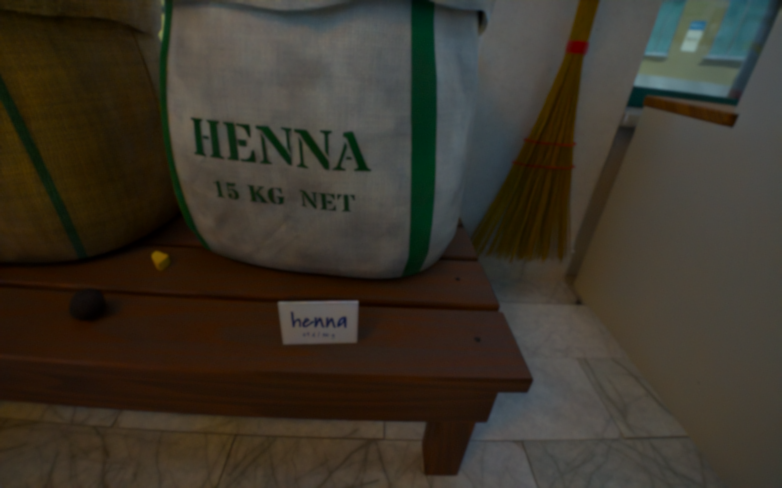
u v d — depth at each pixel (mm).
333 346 345
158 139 470
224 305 385
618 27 658
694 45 8359
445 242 441
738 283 502
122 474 454
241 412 368
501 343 365
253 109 300
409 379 320
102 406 361
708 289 551
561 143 717
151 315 361
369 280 447
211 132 320
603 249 824
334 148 313
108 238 427
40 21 320
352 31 279
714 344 534
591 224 914
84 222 398
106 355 311
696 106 587
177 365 309
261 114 302
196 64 301
